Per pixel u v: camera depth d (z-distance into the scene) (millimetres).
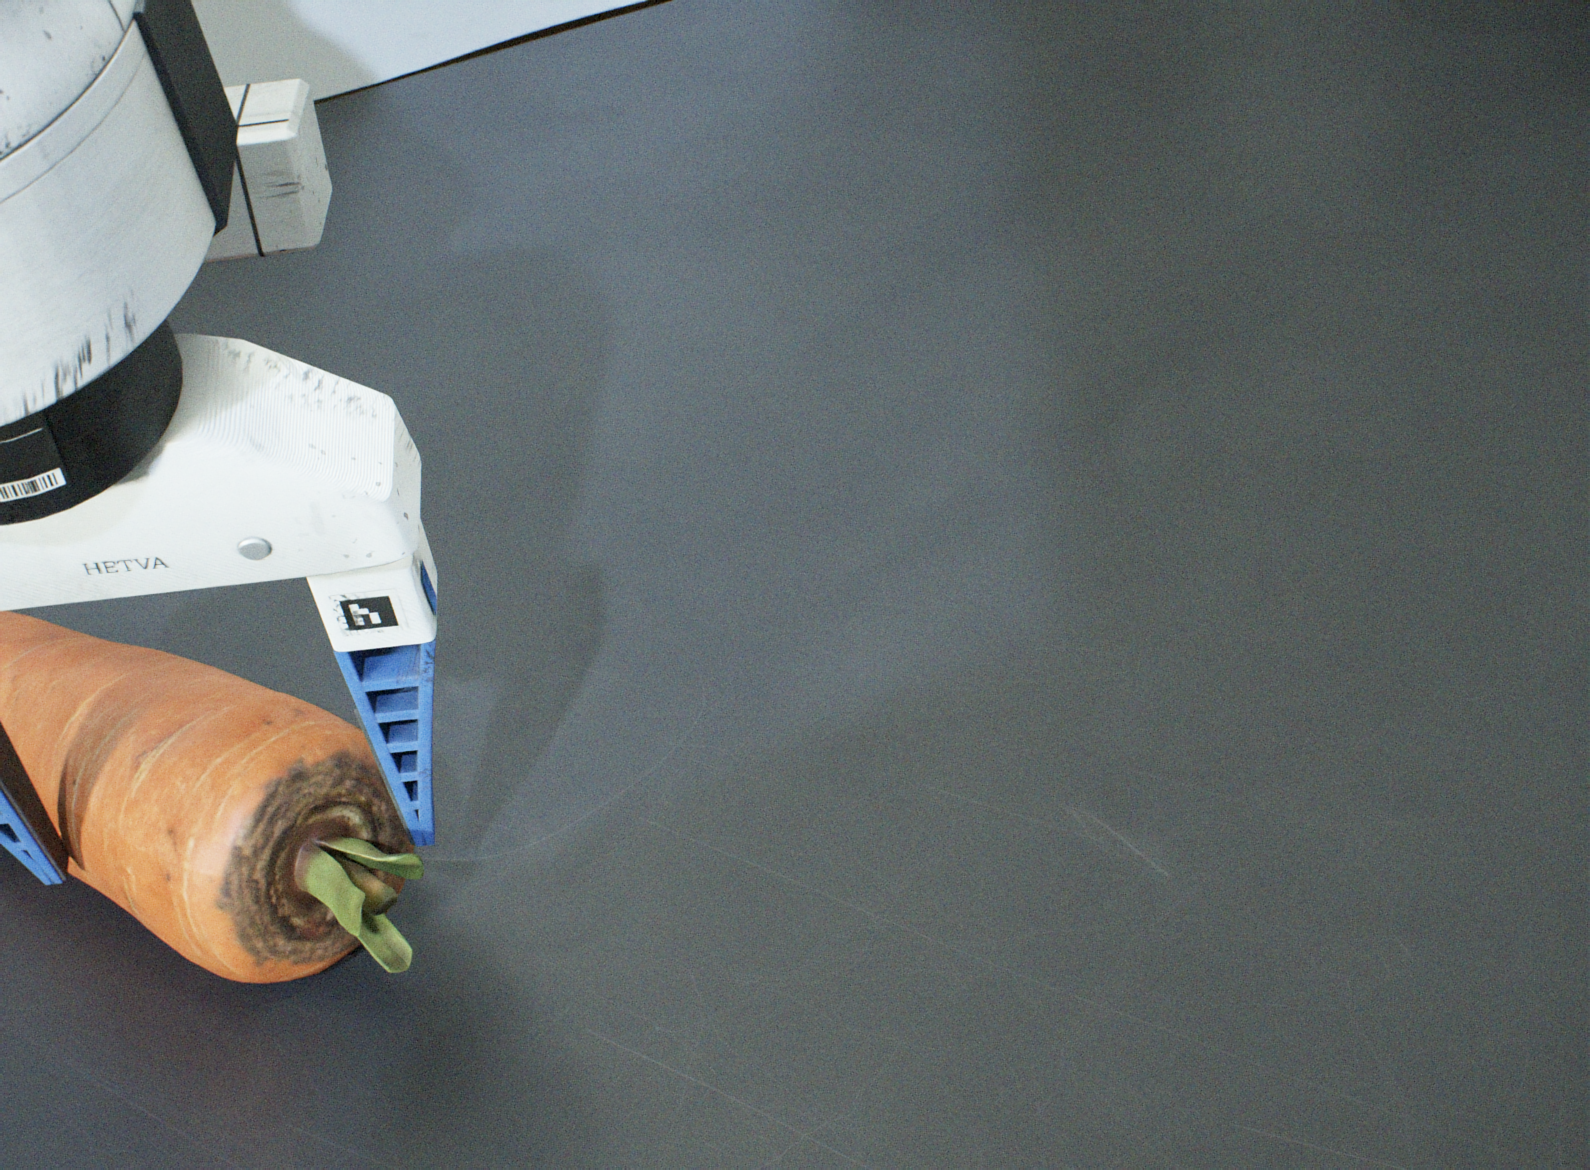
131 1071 547
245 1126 529
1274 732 612
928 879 578
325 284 890
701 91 1013
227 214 413
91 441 425
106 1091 542
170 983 572
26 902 602
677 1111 521
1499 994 526
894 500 724
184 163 398
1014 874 576
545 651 674
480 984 562
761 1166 506
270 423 450
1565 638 634
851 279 851
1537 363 756
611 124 992
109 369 421
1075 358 787
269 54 1034
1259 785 595
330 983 567
